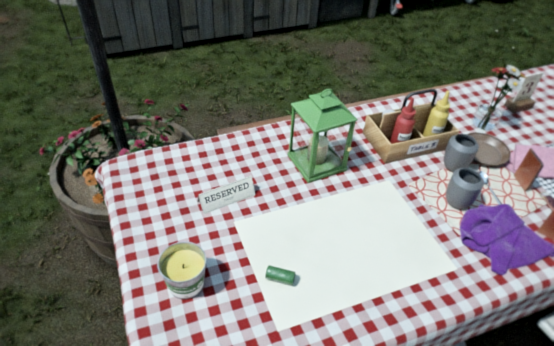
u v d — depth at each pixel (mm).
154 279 1025
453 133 1332
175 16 3017
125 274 1028
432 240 1132
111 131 1800
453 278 1056
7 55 3040
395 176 1292
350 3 3518
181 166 1290
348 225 1157
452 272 1068
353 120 1163
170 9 2973
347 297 1010
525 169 1250
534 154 1213
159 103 2719
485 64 3176
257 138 1386
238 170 1287
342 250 1101
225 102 2750
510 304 1038
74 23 3386
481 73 3090
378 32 3446
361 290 1024
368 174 1294
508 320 1142
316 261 1075
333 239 1123
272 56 3114
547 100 1591
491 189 1252
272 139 1387
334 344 929
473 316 998
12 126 2520
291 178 1272
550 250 1107
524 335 1745
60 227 2035
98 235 1683
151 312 966
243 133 1396
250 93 2821
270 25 3300
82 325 1706
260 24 3265
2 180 2226
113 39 2949
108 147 1854
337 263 1073
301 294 1011
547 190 1270
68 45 3160
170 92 2803
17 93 2740
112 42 2964
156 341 921
